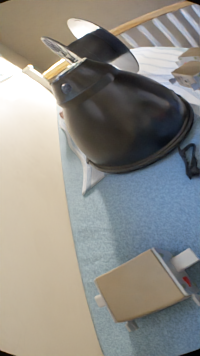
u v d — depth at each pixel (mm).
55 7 1088
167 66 301
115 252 159
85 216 209
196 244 120
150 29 1409
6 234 207
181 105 181
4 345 86
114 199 198
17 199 266
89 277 157
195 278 104
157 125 168
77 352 121
